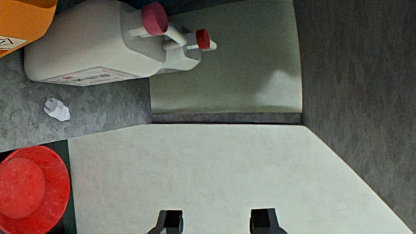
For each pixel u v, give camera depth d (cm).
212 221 84.6
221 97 75.9
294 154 61.9
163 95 91.0
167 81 88.7
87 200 130.4
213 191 83.1
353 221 49.7
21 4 20.5
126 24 32.2
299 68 56.7
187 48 50.7
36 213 130.4
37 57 42.6
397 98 8.1
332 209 54.4
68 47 36.8
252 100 68.8
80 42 35.0
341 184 52.1
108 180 117.7
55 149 141.6
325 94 26.1
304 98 47.6
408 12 6.1
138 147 103.0
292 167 62.8
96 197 125.3
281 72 60.8
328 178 54.9
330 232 55.0
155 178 99.7
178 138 89.8
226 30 69.8
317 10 24.5
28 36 25.5
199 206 87.7
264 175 69.5
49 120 52.6
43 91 50.9
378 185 10.1
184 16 78.5
